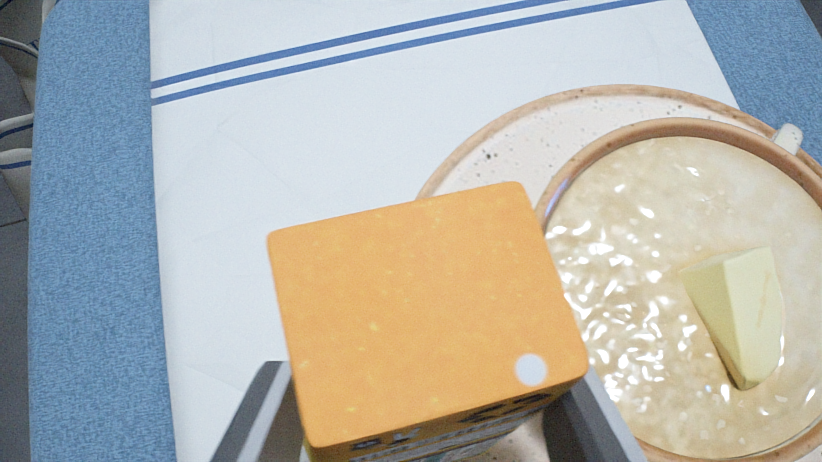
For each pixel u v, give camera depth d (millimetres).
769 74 279
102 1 315
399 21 295
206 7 304
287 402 133
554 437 135
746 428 171
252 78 286
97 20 310
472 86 280
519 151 252
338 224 123
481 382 111
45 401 238
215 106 281
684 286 186
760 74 279
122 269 258
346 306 115
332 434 105
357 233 122
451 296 118
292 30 296
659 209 195
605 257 191
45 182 276
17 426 1147
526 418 145
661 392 175
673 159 203
